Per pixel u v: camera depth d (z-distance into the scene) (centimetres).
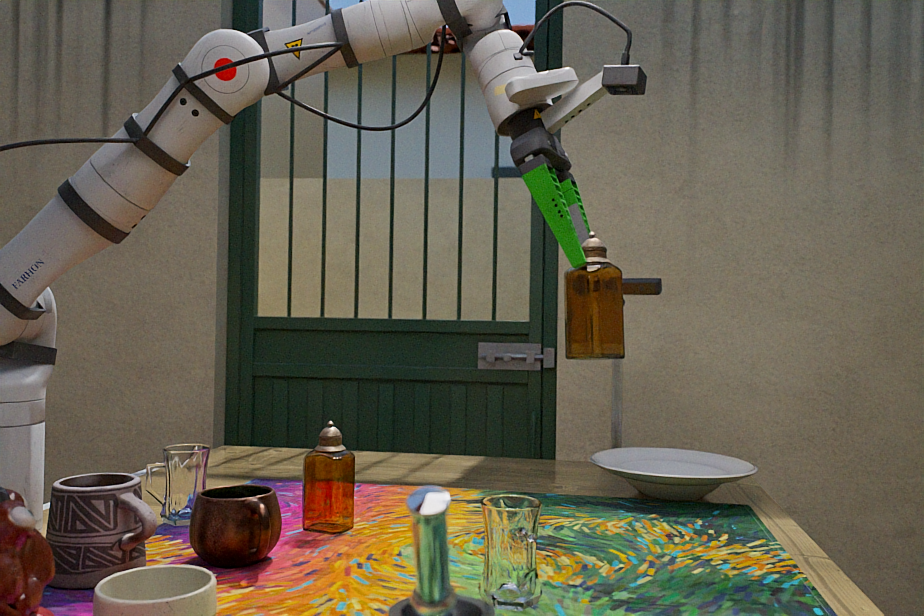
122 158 97.6
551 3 218.5
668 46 207.6
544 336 217.5
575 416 209.3
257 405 229.3
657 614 85.0
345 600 87.4
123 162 97.6
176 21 224.6
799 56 203.5
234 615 82.7
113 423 225.4
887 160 200.6
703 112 206.3
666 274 206.9
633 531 117.1
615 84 93.7
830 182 202.2
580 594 90.5
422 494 53.4
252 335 228.2
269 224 371.5
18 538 71.3
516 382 218.7
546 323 217.5
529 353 215.8
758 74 204.7
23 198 229.7
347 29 100.0
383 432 223.9
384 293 364.3
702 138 206.2
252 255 228.5
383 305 364.2
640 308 207.6
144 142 96.6
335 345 226.7
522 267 356.5
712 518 125.6
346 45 99.6
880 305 200.3
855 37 201.9
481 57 99.4
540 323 218.0
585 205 209.7
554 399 217.0
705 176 206.0
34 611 74.7
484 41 99.2
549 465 166.2
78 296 227.2
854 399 200.8
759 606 88.0
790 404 202.7
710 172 205.8
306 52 103.1
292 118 228.8
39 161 229.2
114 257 226.0
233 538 95.3
